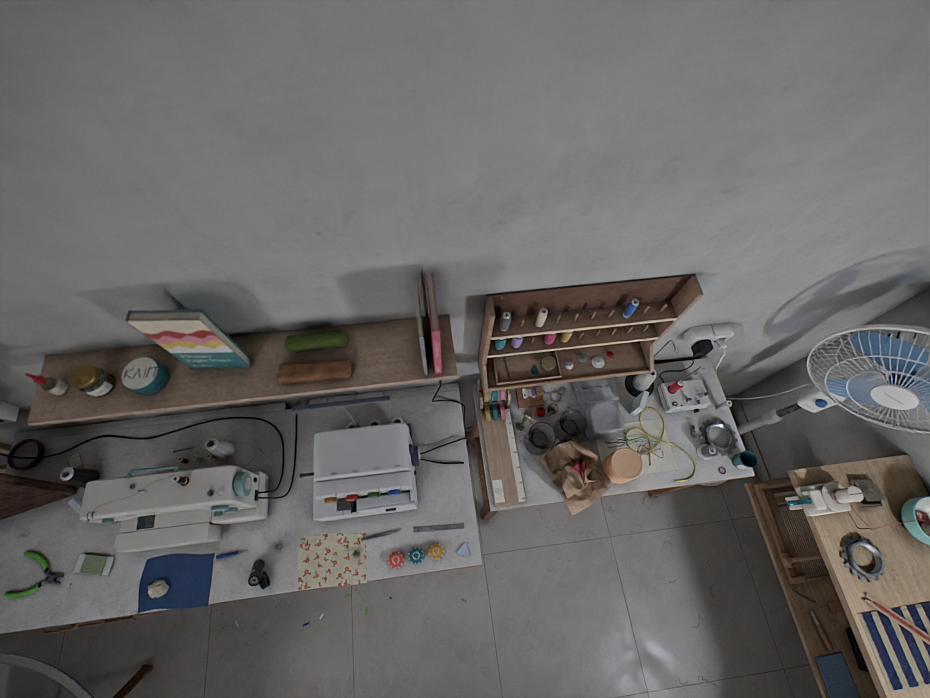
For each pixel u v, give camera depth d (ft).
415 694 6.127
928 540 4.467
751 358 6.023
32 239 2.471
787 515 5.930
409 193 2.519
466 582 6.693
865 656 4.286
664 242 3.280
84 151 2.032
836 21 1.931
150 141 2.029
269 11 1.625
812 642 5.350
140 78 1.778
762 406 7.196
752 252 3.563
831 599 5.540
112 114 1.895
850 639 5.341
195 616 6.437
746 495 7.297
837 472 4.933
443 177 2.445
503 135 2.245
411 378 3.596
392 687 6.153
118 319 3.279
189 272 2.899
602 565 6.829
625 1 1.749
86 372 3.330
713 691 6.218
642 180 2.664
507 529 7.005
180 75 1.787
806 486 4.795
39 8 1.530
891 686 4.140
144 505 3.890
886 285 4.455
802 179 2.840
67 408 3.433
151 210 2.393
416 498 4.673
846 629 5.391
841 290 4.427
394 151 2.249
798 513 5.849
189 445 5.019
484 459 5.031
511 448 5.048
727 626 6.540
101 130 1.952
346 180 2.377
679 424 5.247
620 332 4.391
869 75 2.200
